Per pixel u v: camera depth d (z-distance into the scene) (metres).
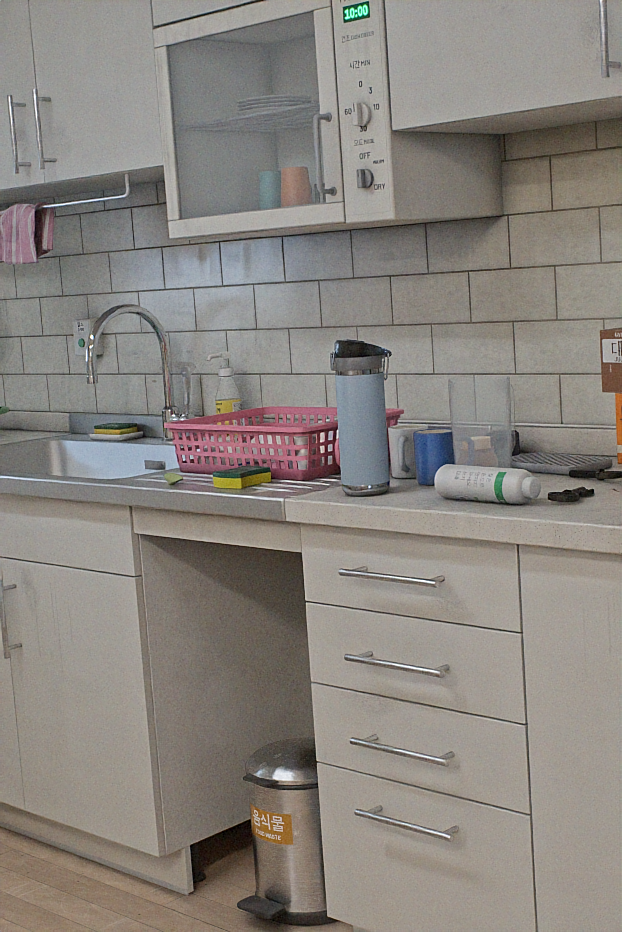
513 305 2.790
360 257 3.038
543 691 2.177
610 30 2.212
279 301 3.219
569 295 2.700
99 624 2.916
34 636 3.080
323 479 2.654
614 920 2.149
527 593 2.171
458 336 2.891
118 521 2.825
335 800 2.520
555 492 2.227
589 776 2.142
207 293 3.375
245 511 2.522
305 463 2.687
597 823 2.144
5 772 3.235
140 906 2.914
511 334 2.803
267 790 2.765
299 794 2.742
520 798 2.238
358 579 2.406
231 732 3.018
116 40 2.991
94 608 2.920
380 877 2.472
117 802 2.962
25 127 3.243
